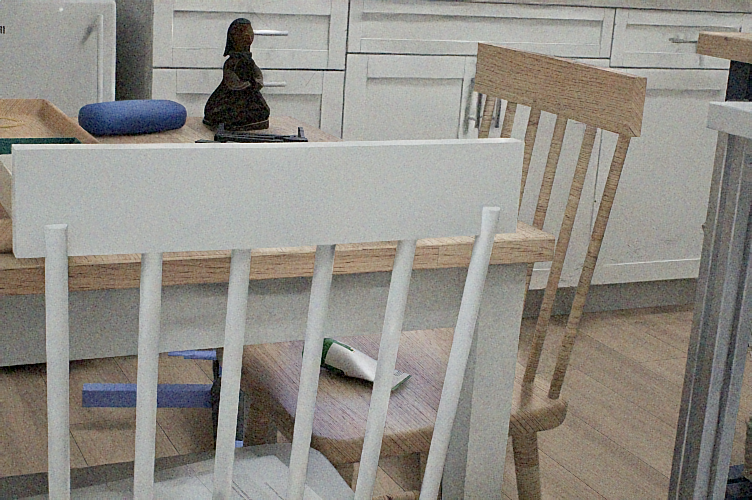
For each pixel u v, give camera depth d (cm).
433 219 91.5
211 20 273.4
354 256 114.0
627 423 271.2
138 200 81.4
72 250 80.5
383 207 89.2
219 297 113.2
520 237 121.8
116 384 250.5
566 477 241.8
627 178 334.2
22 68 255.0
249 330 115.4
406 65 296.0
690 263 350.8
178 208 82.6
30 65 255.6
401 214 90.1
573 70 157.2
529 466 158.4
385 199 89.1
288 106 286.6
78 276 103.3
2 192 116.4
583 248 333.1
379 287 120.2
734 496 208.4
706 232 139.9
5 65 253.4
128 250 82.0
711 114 136.7
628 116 146.4
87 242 80.8
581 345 321.6
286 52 282.1
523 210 322.4
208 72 275.5
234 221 84.4
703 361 143.1
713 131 342.7
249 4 275.4
